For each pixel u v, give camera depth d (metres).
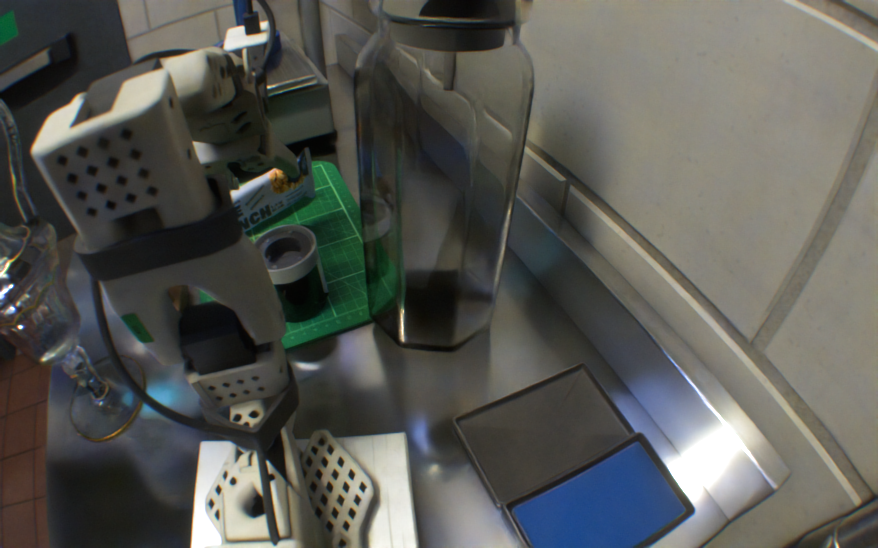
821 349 0.192
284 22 1.175
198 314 0.202
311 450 0.274
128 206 0.124
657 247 0.298
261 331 0.203
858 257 0.158
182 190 0.129
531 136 0.395
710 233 0.250
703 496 0.268
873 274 0.151
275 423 0.220
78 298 0.396
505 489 0.280
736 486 0.241
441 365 0.352
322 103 0.548
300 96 0.528
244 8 0.752
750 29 0.170
